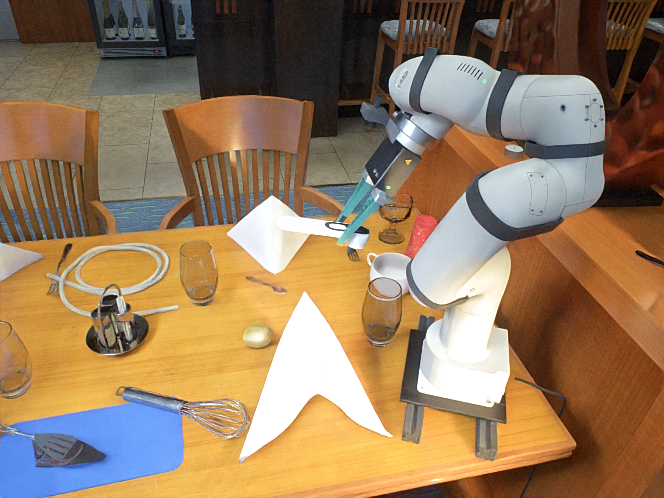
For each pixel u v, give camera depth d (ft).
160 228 4.945
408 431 2.786
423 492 5.200
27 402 2.949
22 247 4.114
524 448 2.840
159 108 13.048
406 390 2.977
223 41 11.305
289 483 2.623
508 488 4.598
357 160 11.142
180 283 3.839
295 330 2.781
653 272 2.640
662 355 2.331
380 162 2.731
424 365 3.017
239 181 10.188
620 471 2.669
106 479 2.589
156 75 15.063
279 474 2.660
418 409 2.898
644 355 2.928
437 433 2.894
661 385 2.831
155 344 3.343
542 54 3.602
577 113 1.885
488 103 2.120
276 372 2.749
